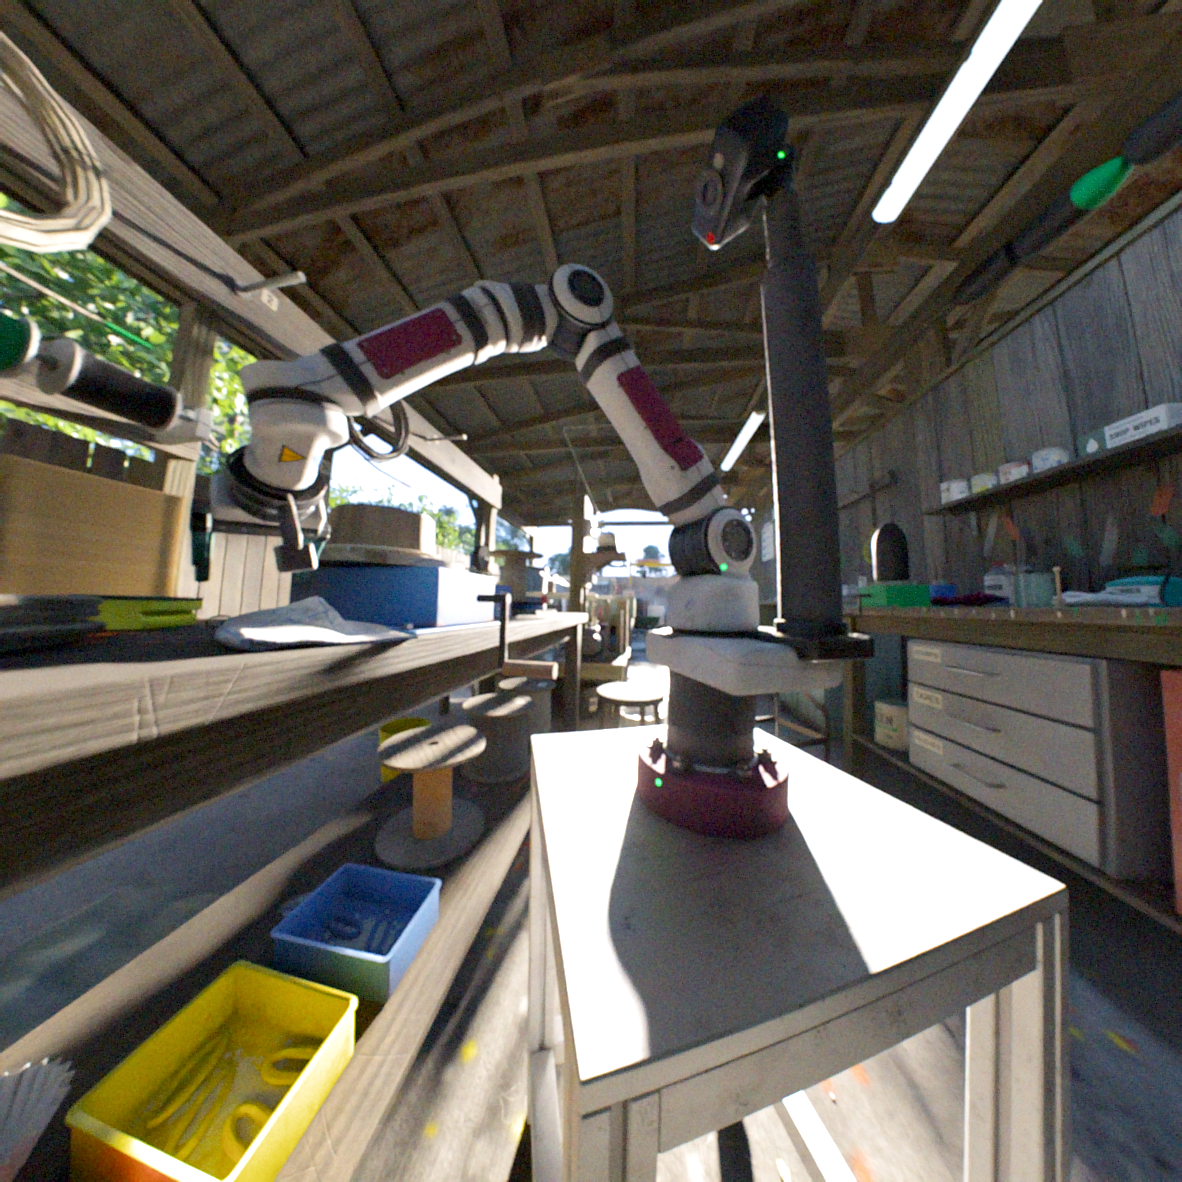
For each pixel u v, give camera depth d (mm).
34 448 1435
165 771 193
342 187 1363
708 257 2323
